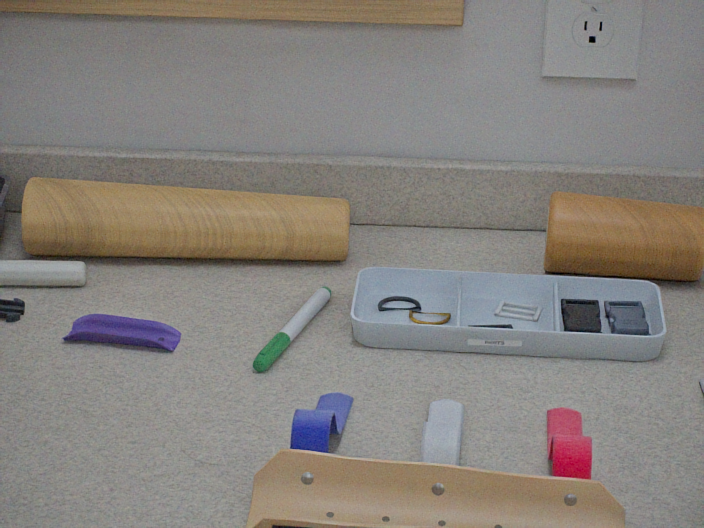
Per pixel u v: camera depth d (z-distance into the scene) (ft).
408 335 4.464
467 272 4.730
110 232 4.846
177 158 5.123
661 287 4.851
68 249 4.882
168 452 4.023
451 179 5.114
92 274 4.855
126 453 4.016
